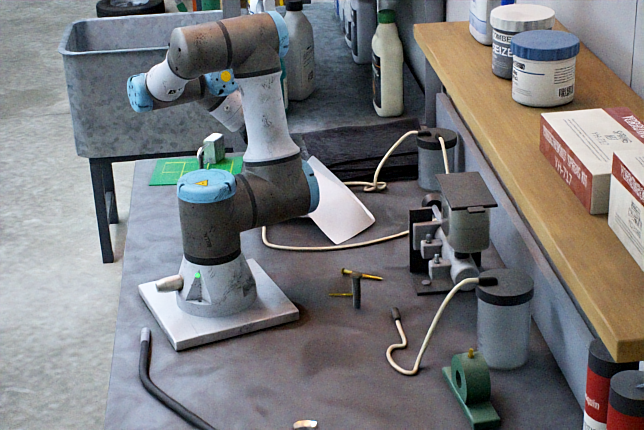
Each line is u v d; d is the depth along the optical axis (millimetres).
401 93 2516
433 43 1527
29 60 6177
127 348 1740
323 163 2261
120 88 3693
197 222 1731
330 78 2798
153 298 1840
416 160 2268
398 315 1773
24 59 6197
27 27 6778
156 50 3653
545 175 1118
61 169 4766
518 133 1221
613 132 1105
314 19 3282
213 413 1577
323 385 1627
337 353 1703
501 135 1218
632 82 1335
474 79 1387
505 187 1999
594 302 893
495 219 1971
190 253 1764
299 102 2650
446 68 1430
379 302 1835
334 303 1838
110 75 3672
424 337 1733
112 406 1602
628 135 1096
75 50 3936
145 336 1743
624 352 845
